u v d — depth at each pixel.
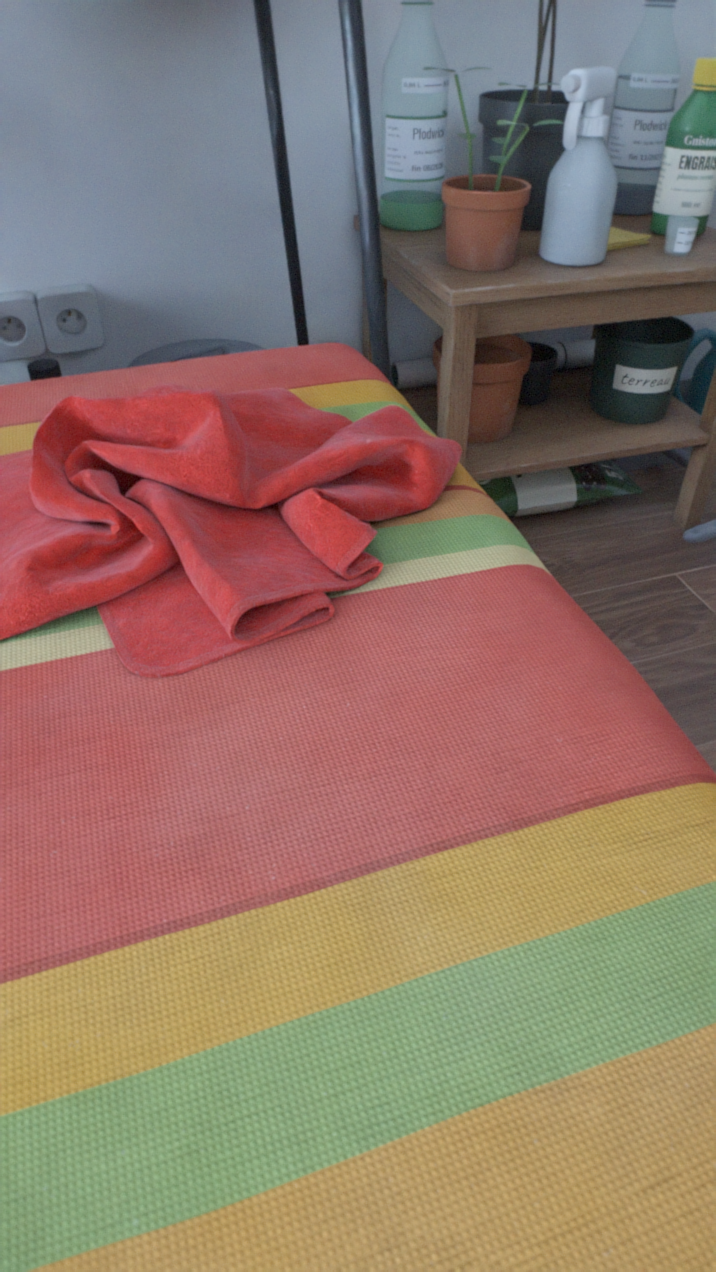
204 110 1.000
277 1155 0.199
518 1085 0.209
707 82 0.923
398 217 1.039
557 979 0.231
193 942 0.243
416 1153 0.198
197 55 0.959
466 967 0.234
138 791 0.286
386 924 0.245
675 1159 0.194
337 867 0.261
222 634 0.344
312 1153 0.199
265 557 0.369
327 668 0.330
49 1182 0.195
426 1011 0.225
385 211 1.047
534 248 0.988
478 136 1.120
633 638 1.035
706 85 0.930
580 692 0.320
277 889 0.256
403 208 1.029
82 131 0.973
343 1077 0.212
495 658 0.334
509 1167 0.194
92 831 0.274
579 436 1.117
